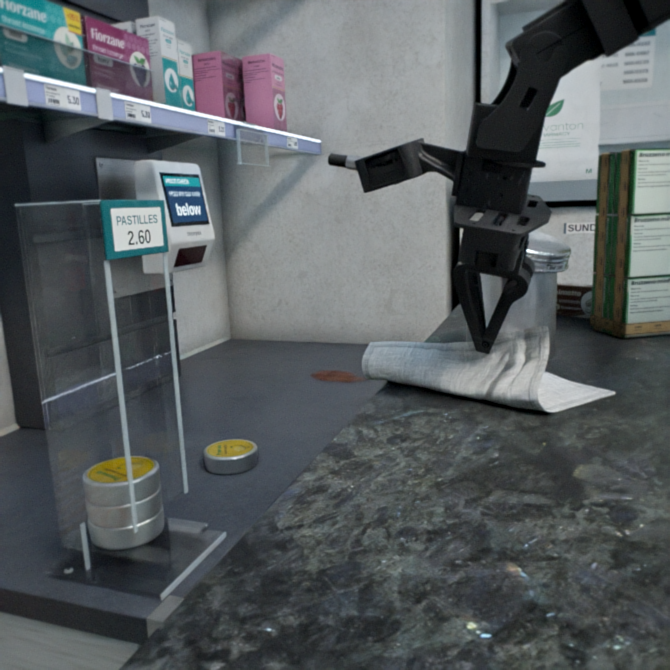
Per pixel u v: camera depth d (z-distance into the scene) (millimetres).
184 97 967
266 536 293
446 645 216
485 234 398
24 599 507
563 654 210
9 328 872
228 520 608
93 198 923
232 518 612
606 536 281
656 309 660
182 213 961
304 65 1297
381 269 1328
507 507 311
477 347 501
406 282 1316
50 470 745
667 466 350
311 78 1298
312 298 1394
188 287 1310
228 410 942
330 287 1375
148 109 763
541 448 382
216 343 1412
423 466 363
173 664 212
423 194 1268
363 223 1322
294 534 293
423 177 1262
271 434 835
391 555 273
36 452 804
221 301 1439
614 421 423
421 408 466
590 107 1305
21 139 802
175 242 937
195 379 1123
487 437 404
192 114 853
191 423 891
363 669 206
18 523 619
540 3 1649
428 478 347
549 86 401
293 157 1345
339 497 329
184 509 634
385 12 1224
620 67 1672
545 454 373
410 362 522
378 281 1336
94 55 695
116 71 730
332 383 1063
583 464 357
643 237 642
